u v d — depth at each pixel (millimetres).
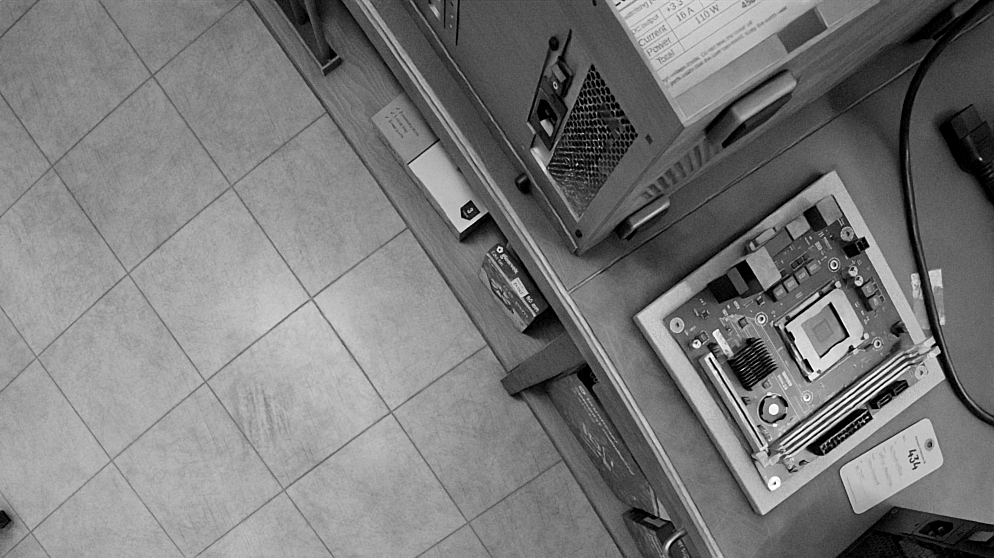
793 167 390
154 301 1151
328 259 1127
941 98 373
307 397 1195
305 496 1246
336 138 1068
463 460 1221
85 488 1251
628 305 419
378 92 902
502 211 408
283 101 1051
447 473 1228
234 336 1167
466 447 1214
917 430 433
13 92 1046
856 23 217
